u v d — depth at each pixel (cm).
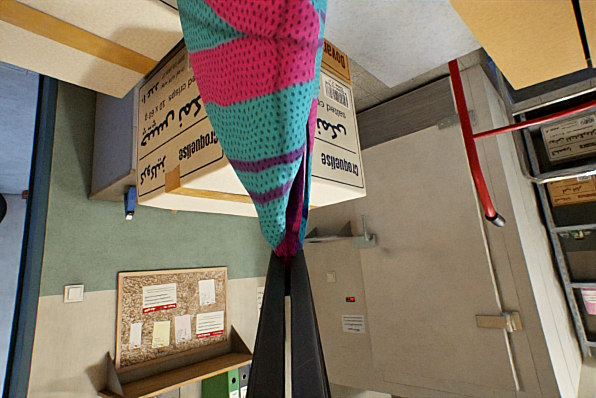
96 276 179.0
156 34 47.1
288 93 8.9
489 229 202.0
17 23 43.6
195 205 66.6
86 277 175.5
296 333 6.5
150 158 60.2
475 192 206.0
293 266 9.8
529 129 301.2
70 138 183.8
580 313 289.6
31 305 157.1
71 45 47.9
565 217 303.3
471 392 199.0
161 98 59.9
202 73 10.9
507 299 192.0
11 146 283.3
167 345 197.7
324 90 65.8
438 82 226.7
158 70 62.4
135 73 55.3
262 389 5.1
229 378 191.6
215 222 243.2
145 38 47.7
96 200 186.9
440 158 220.2
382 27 54.9
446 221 213.2
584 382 284.6
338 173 63.2
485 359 190.6
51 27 44.5
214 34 9.7
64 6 41.6
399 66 66.2
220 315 228.4
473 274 199.3
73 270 171.9
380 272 239.7
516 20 36.7
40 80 192.1
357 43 58.4
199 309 217.9
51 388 156.6
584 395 284.0
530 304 184.7
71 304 168.3
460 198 209.1
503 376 184.2
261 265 267.1
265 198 10.3
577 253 295.3
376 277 241.4
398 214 235.6
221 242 243.4
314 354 5.9
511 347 188.1
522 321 186.3
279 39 8.5
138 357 184.9
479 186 86.9
